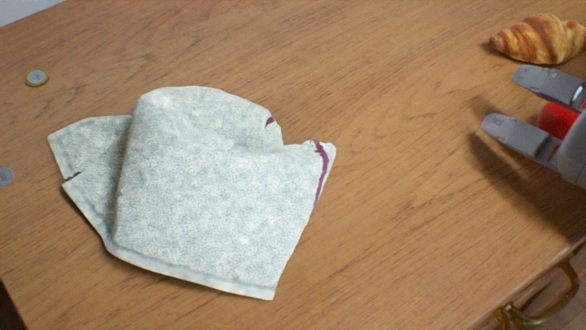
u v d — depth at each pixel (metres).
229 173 0.591
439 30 0.786
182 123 0.615
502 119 0.655
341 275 0.607
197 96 0.670
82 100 0.705
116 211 0.591
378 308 0.590
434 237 0.632
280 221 0.604
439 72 0.749
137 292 0.589
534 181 0.673
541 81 0.637
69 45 0.748
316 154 0.638
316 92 0.725
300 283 0.600
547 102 0.686
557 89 0.618
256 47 0.759
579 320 1.544
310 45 0.764
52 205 0.634
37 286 0.588
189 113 0.668
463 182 0.669
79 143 0.668
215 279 0.579
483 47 0.774
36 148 0.669
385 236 0.631
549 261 0.624
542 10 0.813
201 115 0.668
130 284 0.593
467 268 0.616
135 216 0.583
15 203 0.633
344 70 0.745
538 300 1.177
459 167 0.679
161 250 0.578
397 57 0.759
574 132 0.588
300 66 0.745
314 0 0.806
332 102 0.719
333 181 0.663
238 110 0.665
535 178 0.675
